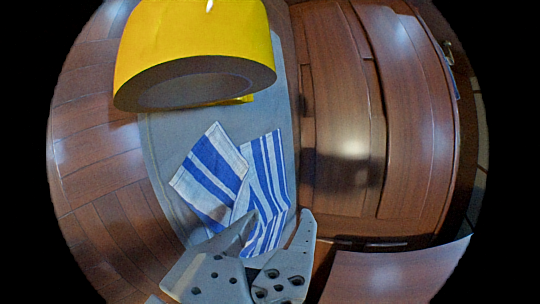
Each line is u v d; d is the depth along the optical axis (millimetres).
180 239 94
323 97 324
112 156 50
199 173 114
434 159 167
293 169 343
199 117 118
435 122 158
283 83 281
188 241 101
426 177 175
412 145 203
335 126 316
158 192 83
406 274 93
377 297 93
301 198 399
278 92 260
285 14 309
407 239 198
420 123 182
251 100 148
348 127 298
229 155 153
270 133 234
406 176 215
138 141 70
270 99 233
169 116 91
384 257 171
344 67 280
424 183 178
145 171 75
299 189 401
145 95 52
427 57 123
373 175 284
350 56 265
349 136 299
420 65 144
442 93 121
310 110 383
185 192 94
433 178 168
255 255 202
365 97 264
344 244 306
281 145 273
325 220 359
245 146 178
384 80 227
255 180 200
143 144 73
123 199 55
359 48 258
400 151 225
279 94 264
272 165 244
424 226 166
